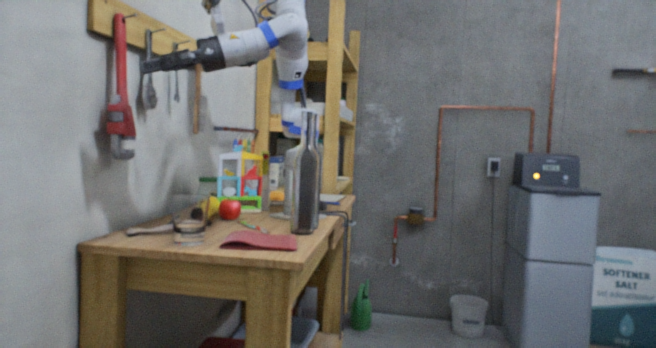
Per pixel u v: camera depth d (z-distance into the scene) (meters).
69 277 1.039
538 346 2.494
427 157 3.104
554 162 2.703
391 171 3.145
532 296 2.490
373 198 3.171
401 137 3.126
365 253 3.194
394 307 3.177
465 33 3.038
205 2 1.061
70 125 1.018
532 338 2.498
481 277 3.079
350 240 3.207
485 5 3.013
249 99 2.201
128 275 1.090
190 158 1.608
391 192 3.150
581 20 2.927
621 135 2.916
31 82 0.905
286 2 1.166
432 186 3.106
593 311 2.787
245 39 1.056
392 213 3.155
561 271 2.462
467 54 3.041
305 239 1.186
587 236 2.436
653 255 2.761
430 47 3.076
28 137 0.904
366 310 2.891
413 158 3.119
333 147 2.234
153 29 1.297
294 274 1.040
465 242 3.087
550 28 2.957
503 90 3.014
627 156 2.915
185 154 1.569
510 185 3.029
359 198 3.186
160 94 1.389
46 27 0.936
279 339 0.998
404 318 3.124
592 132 2.941
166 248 1.039
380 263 3.180
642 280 2.738
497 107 2.957
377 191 3.165
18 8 0.866
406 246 3.148
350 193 3.116
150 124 1.341
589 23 2.921
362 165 3.174
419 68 3.091
